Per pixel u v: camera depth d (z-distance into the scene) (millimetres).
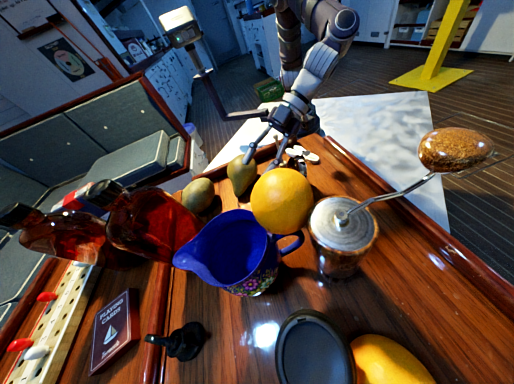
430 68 1665
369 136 572
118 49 2772
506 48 1536
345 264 148
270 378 197
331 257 143
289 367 128
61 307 314
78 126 1271
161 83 2405
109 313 285
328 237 139
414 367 134
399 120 582
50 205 1294
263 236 284
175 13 429
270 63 2815
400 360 138
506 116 1187
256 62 3694
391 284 221
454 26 1415
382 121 603
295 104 249
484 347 170
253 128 840
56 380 253
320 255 159
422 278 217
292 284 253
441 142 131
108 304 296
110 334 262
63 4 1289
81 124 1253
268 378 198
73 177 1466
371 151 526
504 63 1566
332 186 348
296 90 248
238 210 226
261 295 255
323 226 146
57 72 1521
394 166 468
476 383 158
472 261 192
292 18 308
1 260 1001
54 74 1524
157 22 4639
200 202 360
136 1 4217
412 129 538
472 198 911
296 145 471
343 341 129
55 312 310
